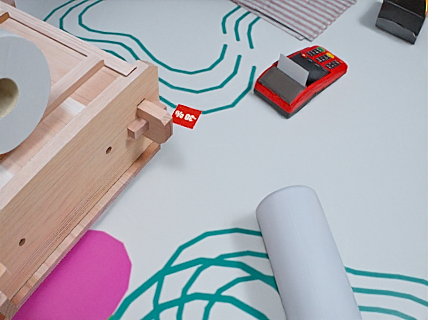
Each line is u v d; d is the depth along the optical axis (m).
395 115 0.752
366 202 0.648
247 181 0.659
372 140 0.716
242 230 0.614
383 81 0.799
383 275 0.581
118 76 0.531
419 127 0.740
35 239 0.500
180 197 0.639
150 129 0.585
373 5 0.943
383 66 0.824
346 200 0.648
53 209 0.507
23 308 0.530
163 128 0.565
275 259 0.533
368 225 0.626
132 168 0.629
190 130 0.708
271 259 0.543
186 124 0.714
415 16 0.814
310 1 0.923
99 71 0.535
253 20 0.877
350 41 0.860
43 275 0.533
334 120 0.736
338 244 0.607
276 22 0.874
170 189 0.645
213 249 0.595
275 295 0.562
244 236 0.609
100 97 0.510
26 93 0.426
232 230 0.613
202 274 0.574
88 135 0.501
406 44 0.871
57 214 0.519
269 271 0.581
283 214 0.542
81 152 0.504
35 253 0.514
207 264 0.583
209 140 0.699
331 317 0.465
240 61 0.805
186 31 0.846
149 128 0.584
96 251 0.584
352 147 0.706
